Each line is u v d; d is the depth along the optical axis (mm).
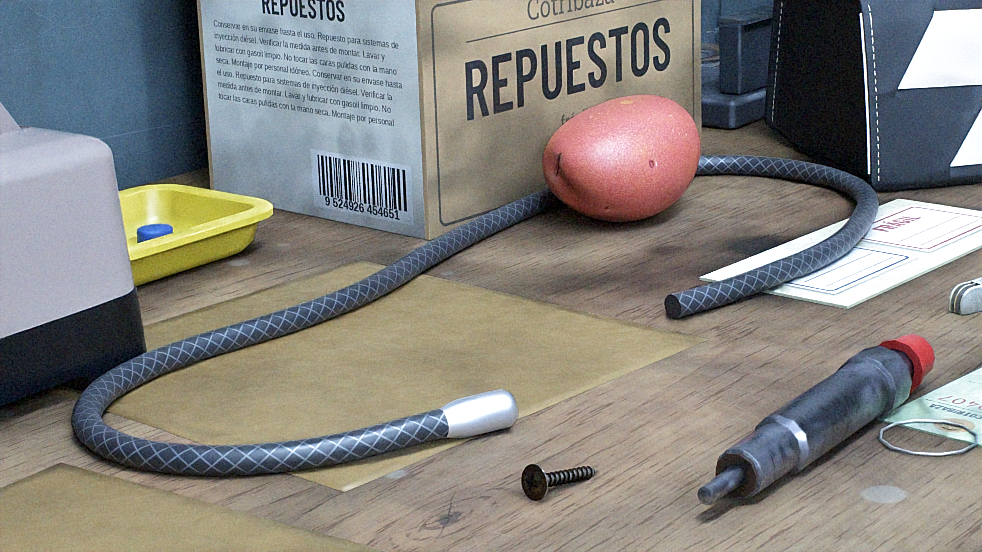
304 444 670
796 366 761
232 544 617
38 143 744
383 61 948
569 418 715
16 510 649
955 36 1009
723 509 631
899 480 649
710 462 669
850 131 1043
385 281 862
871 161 1006
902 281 860
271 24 995
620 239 945
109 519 639
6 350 722
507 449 687
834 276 868
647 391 739
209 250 919
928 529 610
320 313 827
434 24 933
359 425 715
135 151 1089
